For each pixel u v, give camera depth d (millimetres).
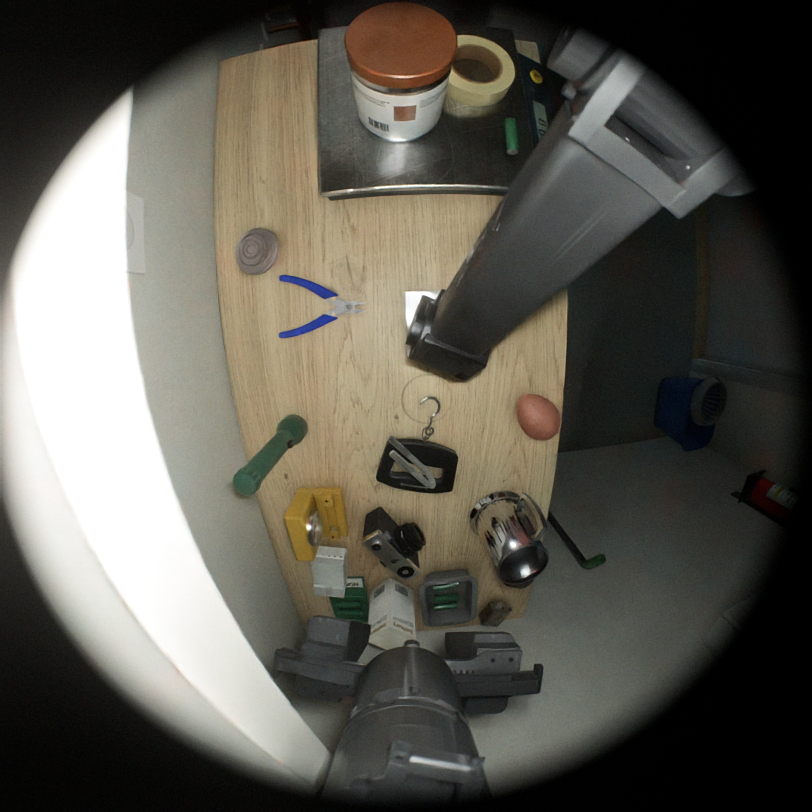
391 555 419
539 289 156
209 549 320
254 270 353
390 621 421
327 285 385
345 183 310
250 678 60
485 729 356
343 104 280
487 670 141
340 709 409
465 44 237
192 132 271
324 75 265
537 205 108
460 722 80
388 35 169
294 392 422
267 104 307
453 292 203
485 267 156
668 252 1167
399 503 475
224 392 405
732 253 1001
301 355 409
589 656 455
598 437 1422
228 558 358
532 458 461
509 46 253
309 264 377
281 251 370
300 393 423
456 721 79
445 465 438
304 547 399
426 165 306
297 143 329
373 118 255
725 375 1091
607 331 1277
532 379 426
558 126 88
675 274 1197
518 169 307
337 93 274
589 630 517
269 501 470
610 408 1381
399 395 428
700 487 927
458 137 296
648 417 1404
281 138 325
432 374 421
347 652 163
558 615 578
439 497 474
